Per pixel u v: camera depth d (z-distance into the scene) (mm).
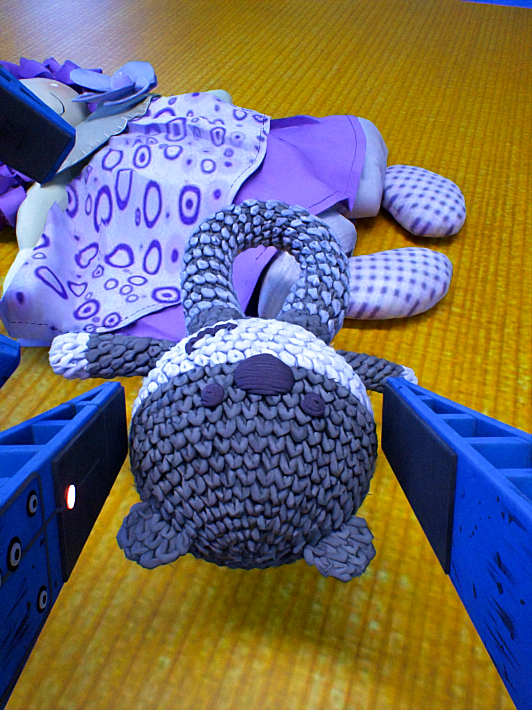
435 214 351
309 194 313
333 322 198
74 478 113
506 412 279
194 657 206
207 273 204
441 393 287
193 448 138
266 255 287
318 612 216
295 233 233
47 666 204
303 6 676
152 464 146
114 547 233
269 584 223
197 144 329
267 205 236
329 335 198
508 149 451
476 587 96
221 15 654
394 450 147
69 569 109
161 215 323
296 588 222
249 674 202
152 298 315
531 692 77
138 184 322
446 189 360
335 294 203
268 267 292
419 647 208
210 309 192
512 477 92
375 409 280
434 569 227
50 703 196
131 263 337
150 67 388
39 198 333
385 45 595
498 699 197
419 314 325
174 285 326
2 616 83
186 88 525
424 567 228
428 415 123
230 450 138
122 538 145
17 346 110
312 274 210
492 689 199
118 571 226
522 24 636
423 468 122
